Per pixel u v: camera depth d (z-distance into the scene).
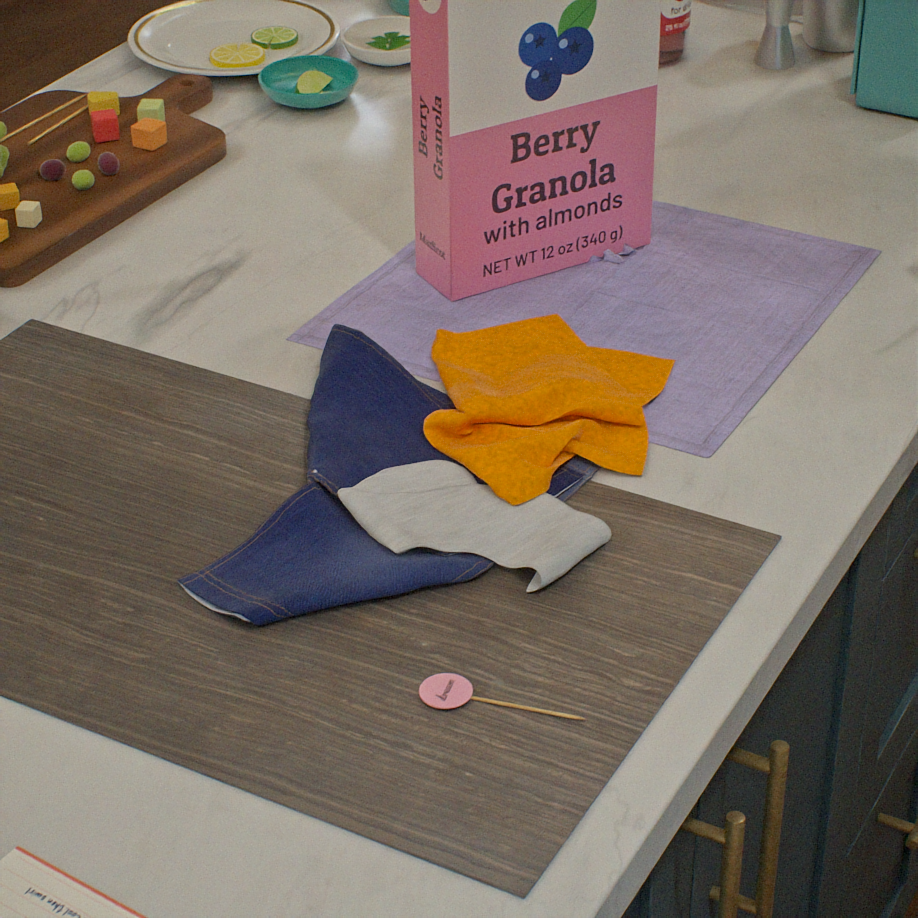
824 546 1.341
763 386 1.508
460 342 1.560
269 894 1.082
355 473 1.384
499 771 1.158
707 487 1.399
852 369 1.529
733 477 1.409
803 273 1.654
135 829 1.124
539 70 1.554
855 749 1.708
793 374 1.524
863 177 1.805
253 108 1.942
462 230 1.590
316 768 1.161
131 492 1.396
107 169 1.772
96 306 1.621
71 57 4.435
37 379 1.523
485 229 1.601
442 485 1.385
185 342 1.572
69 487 1.402
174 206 1.769
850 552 1.373
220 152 1.840
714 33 2.091
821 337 1.569
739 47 2.059
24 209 1.689
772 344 1.559
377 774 1.156
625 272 1.657
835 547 1.340
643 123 1.632
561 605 1.286
